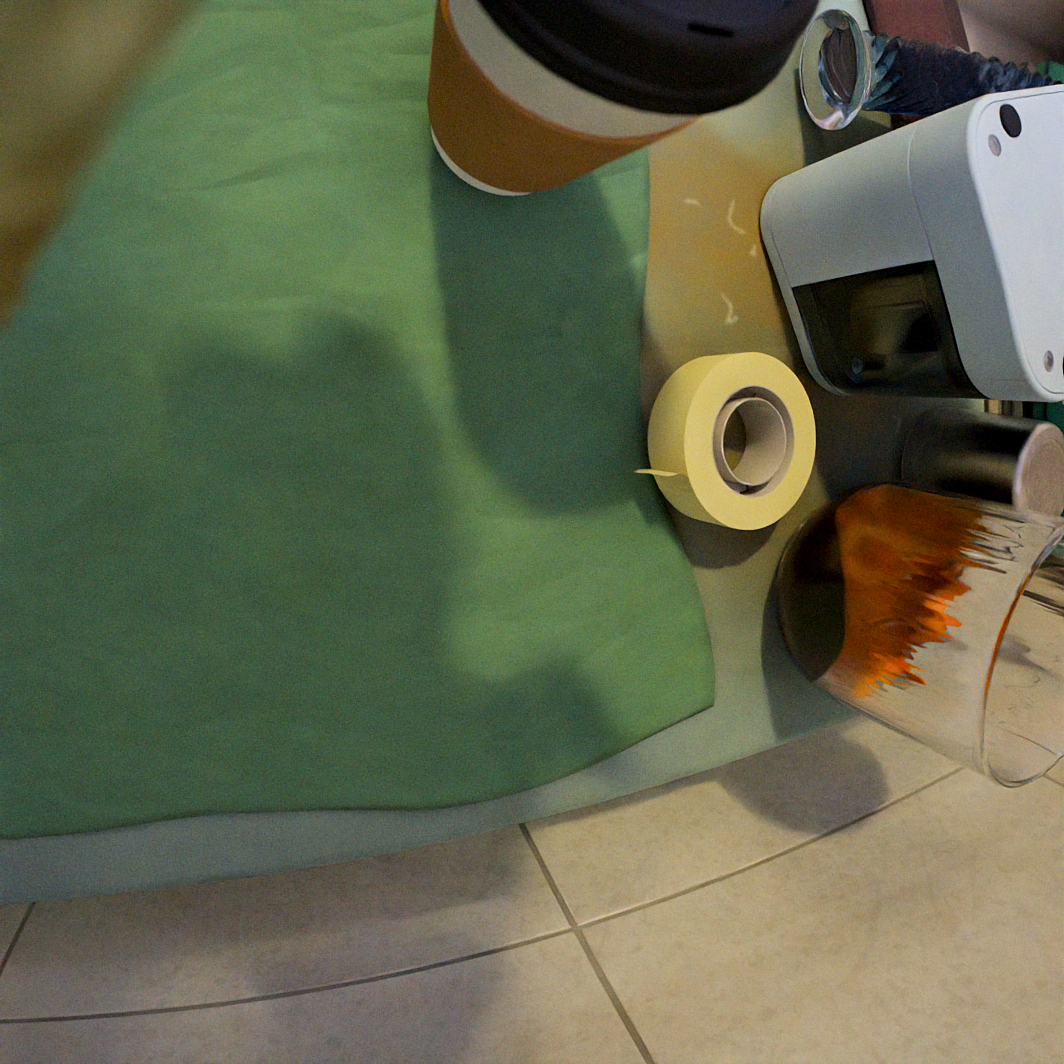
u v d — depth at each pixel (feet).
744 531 0.743
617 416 0.666
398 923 0.802
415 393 0.604
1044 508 0.666
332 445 0.591
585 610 0.697
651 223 0.643
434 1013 0.648
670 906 0.794
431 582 0.643
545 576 0.677
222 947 0.746
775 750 1.135
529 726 0.702
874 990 0.595
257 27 0.490
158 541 0.557
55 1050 0.541
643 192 0.628
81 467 0.523
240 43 0.489
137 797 0.586
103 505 0.535
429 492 0.626
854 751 1.087
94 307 0.500
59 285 0.484
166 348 0.529
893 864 0.790
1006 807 0.844
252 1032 0.610
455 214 0.583
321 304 0.563
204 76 0.485
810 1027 0.568
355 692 0.639
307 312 0.561
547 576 0.677
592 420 0.659
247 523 0.580
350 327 0.573
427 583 0.642
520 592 0.672
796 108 0.668
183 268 0.519
